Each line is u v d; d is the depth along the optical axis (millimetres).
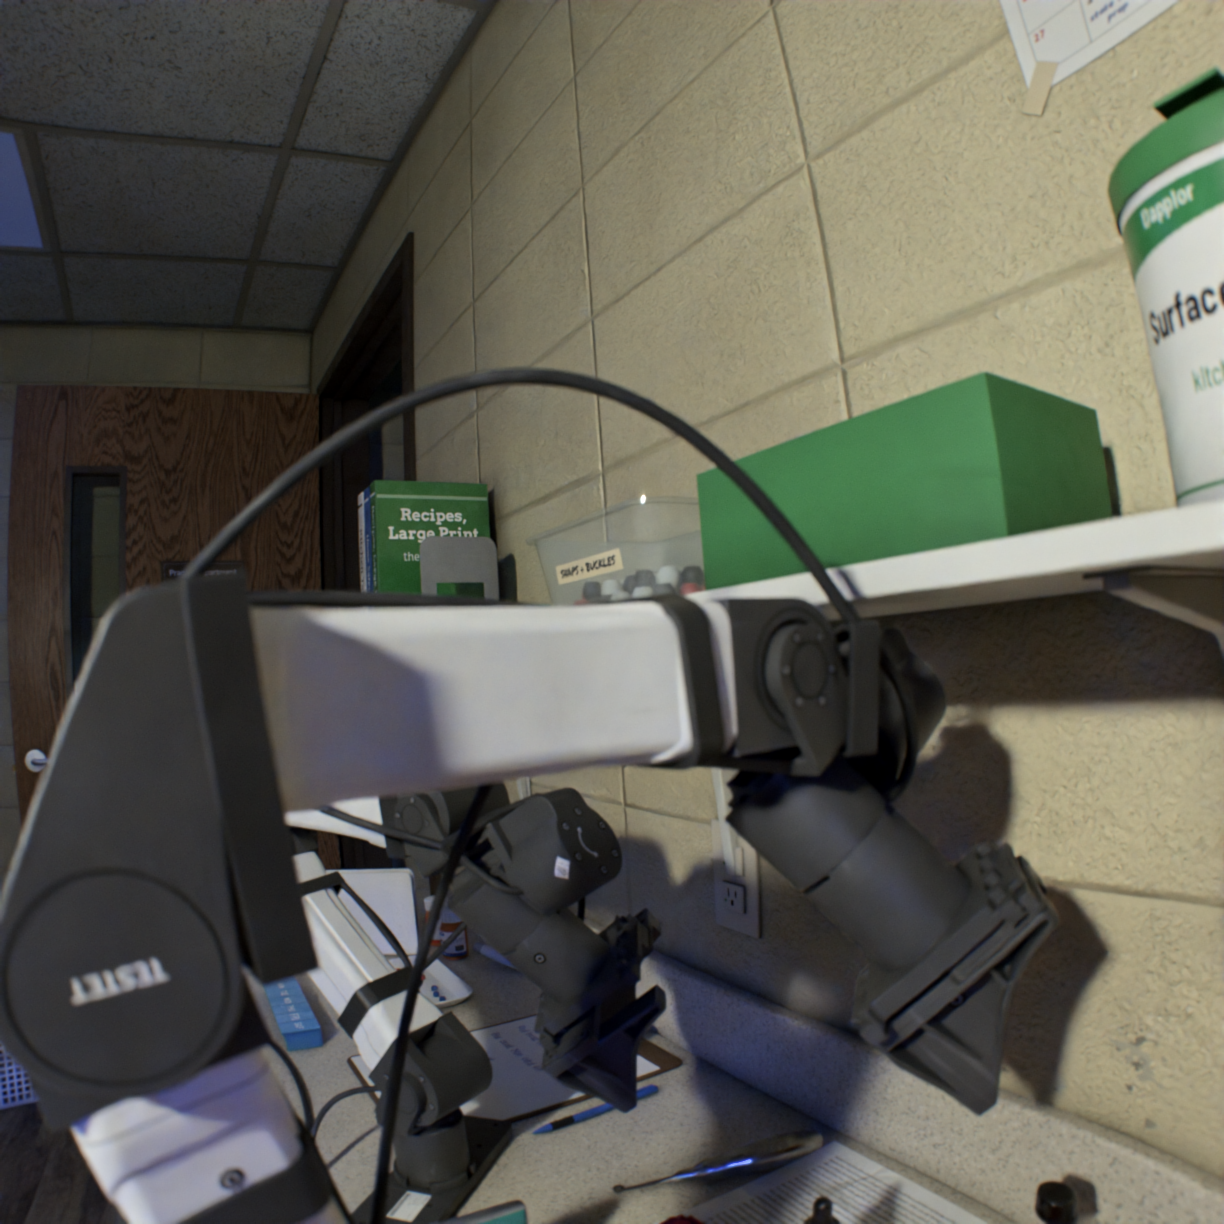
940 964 306
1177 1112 390
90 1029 152
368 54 1421
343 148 1751
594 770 1047
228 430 2408
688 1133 662
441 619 243
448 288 1502
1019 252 492
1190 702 405
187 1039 165
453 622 244
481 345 1353
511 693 252
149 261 2115
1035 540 283
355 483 2661
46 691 2059
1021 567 289
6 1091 1818
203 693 178
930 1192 514
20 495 2052
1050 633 496
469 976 1116
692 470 846
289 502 2499
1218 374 254
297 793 206
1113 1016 434
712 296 803
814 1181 557
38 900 150
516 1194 575
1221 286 248
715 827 818
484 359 1341
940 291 558
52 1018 148
